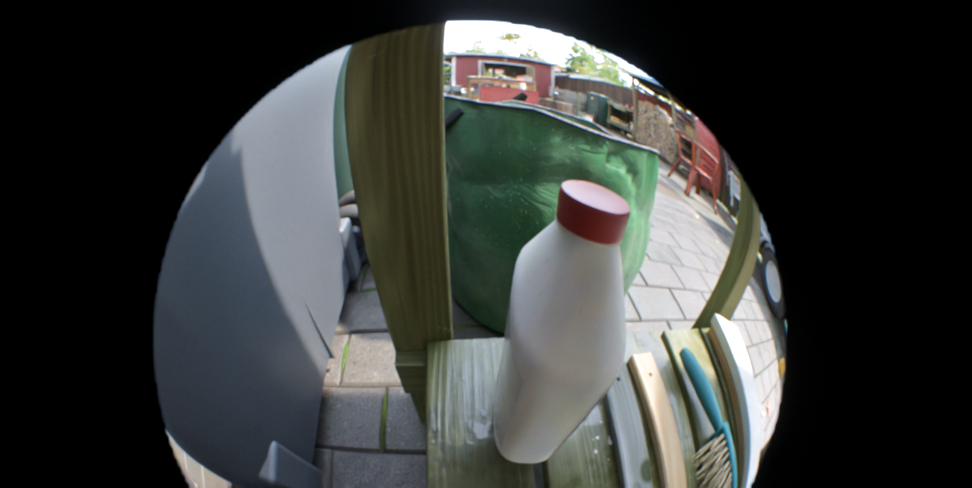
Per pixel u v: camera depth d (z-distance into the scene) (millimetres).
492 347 331
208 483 330
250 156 162
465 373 311
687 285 797
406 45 78
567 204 111
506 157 346
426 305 293
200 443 139
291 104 177
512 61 5508
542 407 154
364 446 492
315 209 413
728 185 1643
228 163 119
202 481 319
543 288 134
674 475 210
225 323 202
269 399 295
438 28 58
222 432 183
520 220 412
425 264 253
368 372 589
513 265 495
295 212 340
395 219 213
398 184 189
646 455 232
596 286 121
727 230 1429
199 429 141
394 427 518
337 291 582
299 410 384
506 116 292
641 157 315
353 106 125
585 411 157
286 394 346
